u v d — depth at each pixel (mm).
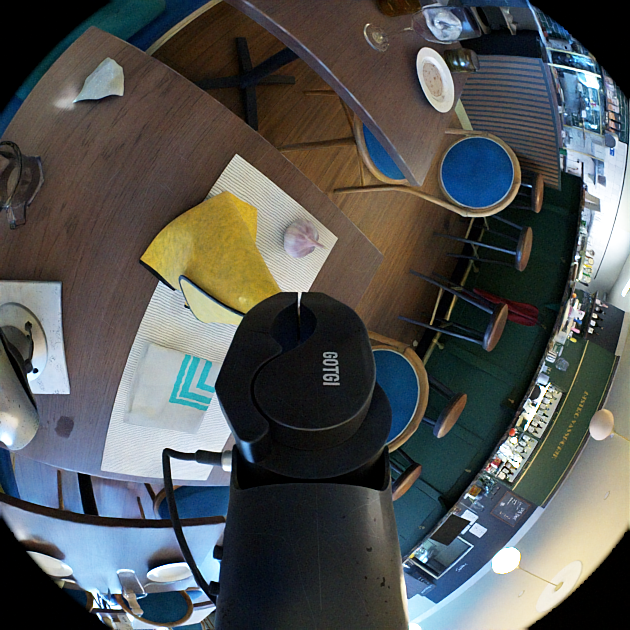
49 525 237
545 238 2011
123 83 183
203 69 713
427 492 2030
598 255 4206
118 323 303
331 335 131
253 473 96
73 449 285
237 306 233
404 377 831
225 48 707
